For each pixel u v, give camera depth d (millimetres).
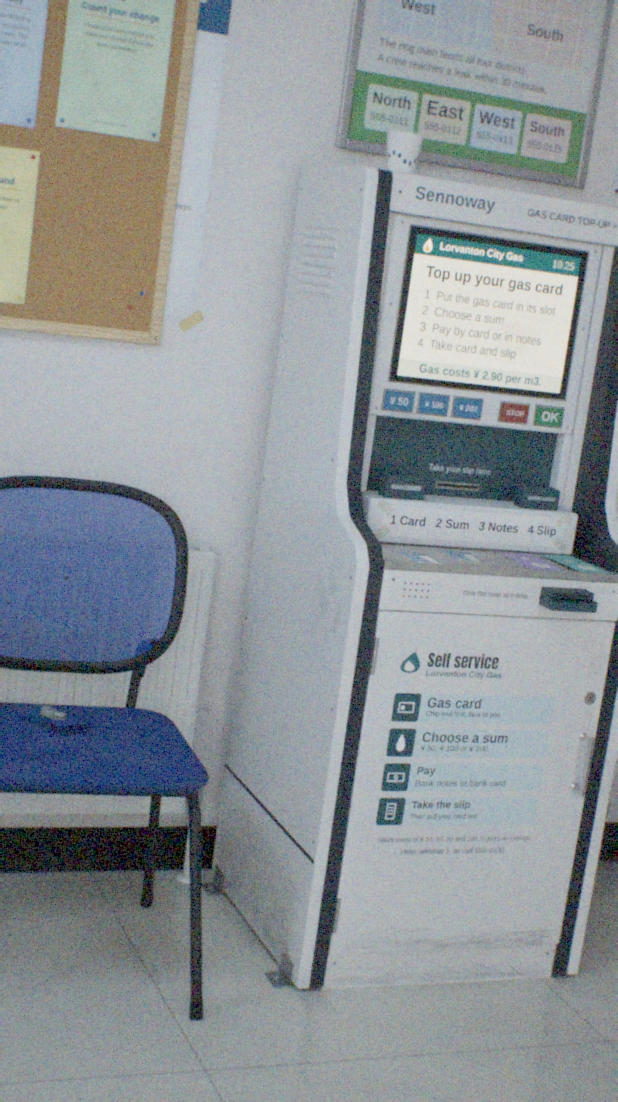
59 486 3118
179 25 3101
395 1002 3018
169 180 3157
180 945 3139
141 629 3125
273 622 3215
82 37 3037
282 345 3252
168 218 3174
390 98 3291
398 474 3061
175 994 2930
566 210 3062
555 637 3024
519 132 3413
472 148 3382
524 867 3119
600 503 3176
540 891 3146
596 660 3070
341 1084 2686
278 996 2978
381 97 3284
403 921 3046
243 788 3327
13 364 3147
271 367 3342
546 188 3477
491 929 3124
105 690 3278
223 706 3479
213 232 3232
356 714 2908
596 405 3176
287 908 3062
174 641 3309
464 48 3325
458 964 3130
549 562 3068
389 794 2970
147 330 3217
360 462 2972
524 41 3369
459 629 2944
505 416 3132
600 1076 2833
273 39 3186
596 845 3170
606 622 3058
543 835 3118
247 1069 2694
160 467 3305
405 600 2890
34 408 3182
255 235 3265
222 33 3145
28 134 3045
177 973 3016
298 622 3088
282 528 3196
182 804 3400
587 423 3204
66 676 3236
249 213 3250
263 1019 2879
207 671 3447
